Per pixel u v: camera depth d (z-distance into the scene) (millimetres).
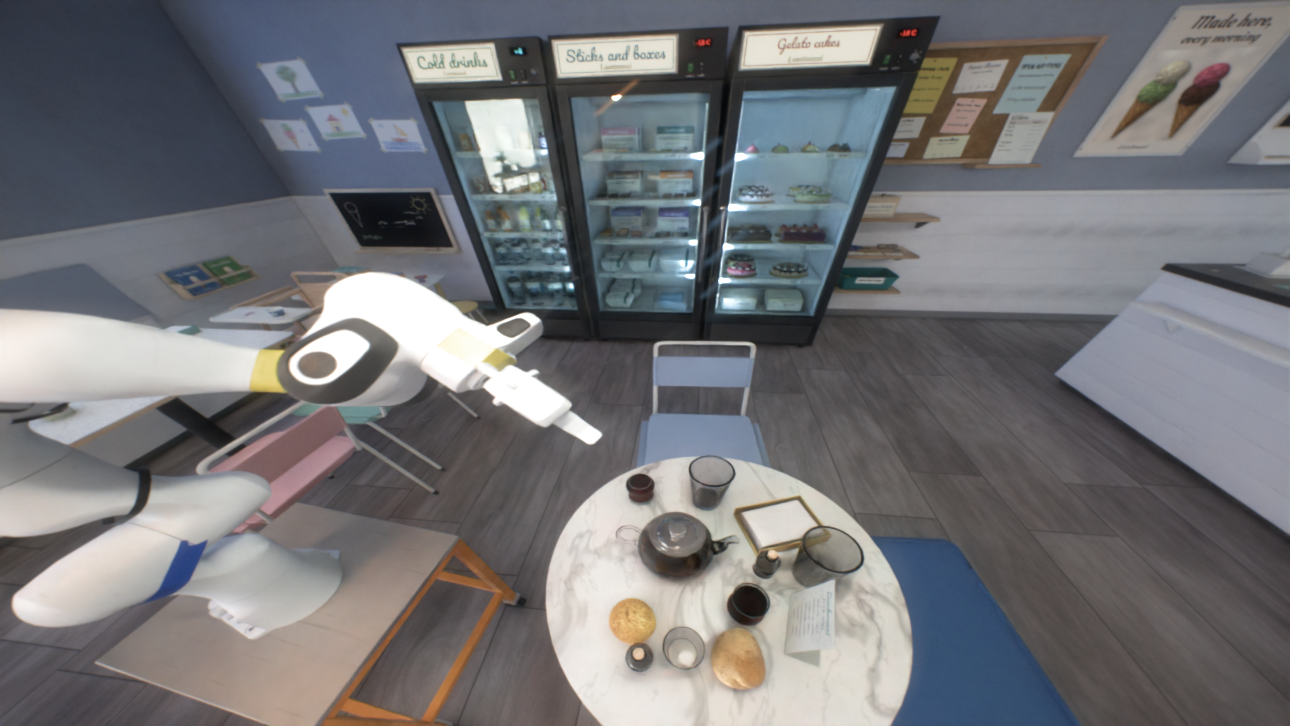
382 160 2619
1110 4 1774
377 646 678
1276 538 1398
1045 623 1174
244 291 2614
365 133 2503
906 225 2580
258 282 2695
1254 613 1187
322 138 2553
